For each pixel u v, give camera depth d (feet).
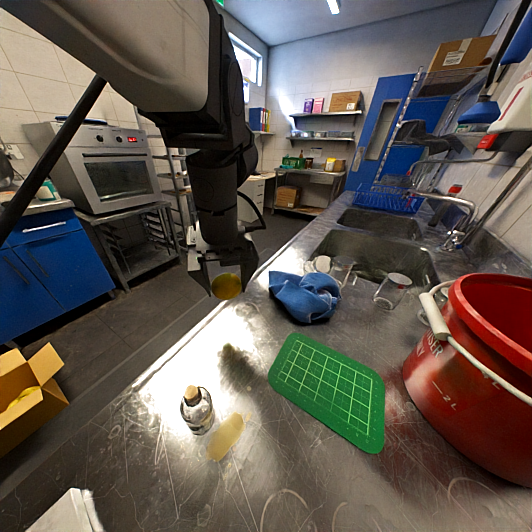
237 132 0.547
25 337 4.423
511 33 1.055
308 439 0.811
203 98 0.410
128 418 0.854
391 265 2.798
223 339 1.216
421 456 0.776
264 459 0.755
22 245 3.555
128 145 4.525
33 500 0.653
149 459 0.746
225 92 0.458
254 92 10.216
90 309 5.217
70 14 0.235
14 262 3.544
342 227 3.028
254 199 10.743
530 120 1.987
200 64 0.375
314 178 10.196
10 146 4.237
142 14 0.276
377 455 0.775
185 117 0.499
